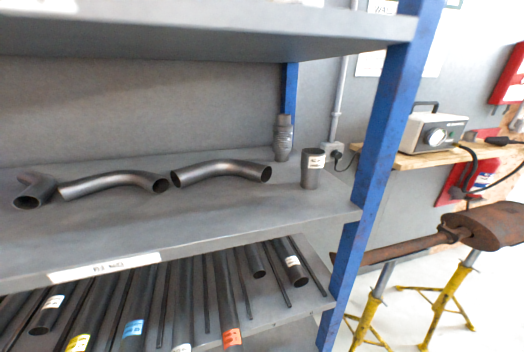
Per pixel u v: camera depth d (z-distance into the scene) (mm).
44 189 417
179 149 701
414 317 1204
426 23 267
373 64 759
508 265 1546
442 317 1205
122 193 454
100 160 633
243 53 414
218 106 674
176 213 389
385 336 1114
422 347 1054
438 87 901
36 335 468
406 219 1305
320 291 570
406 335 1119
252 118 725
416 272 1484
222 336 447
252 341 726
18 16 170
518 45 906
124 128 625
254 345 715
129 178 465
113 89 574
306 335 744
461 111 1009
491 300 1300
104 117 598
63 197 407
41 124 563
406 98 312
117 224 359
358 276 1451
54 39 274
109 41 286
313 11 224
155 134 658
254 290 574
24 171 476
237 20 208
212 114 680
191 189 473
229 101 677
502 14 827
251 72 657
